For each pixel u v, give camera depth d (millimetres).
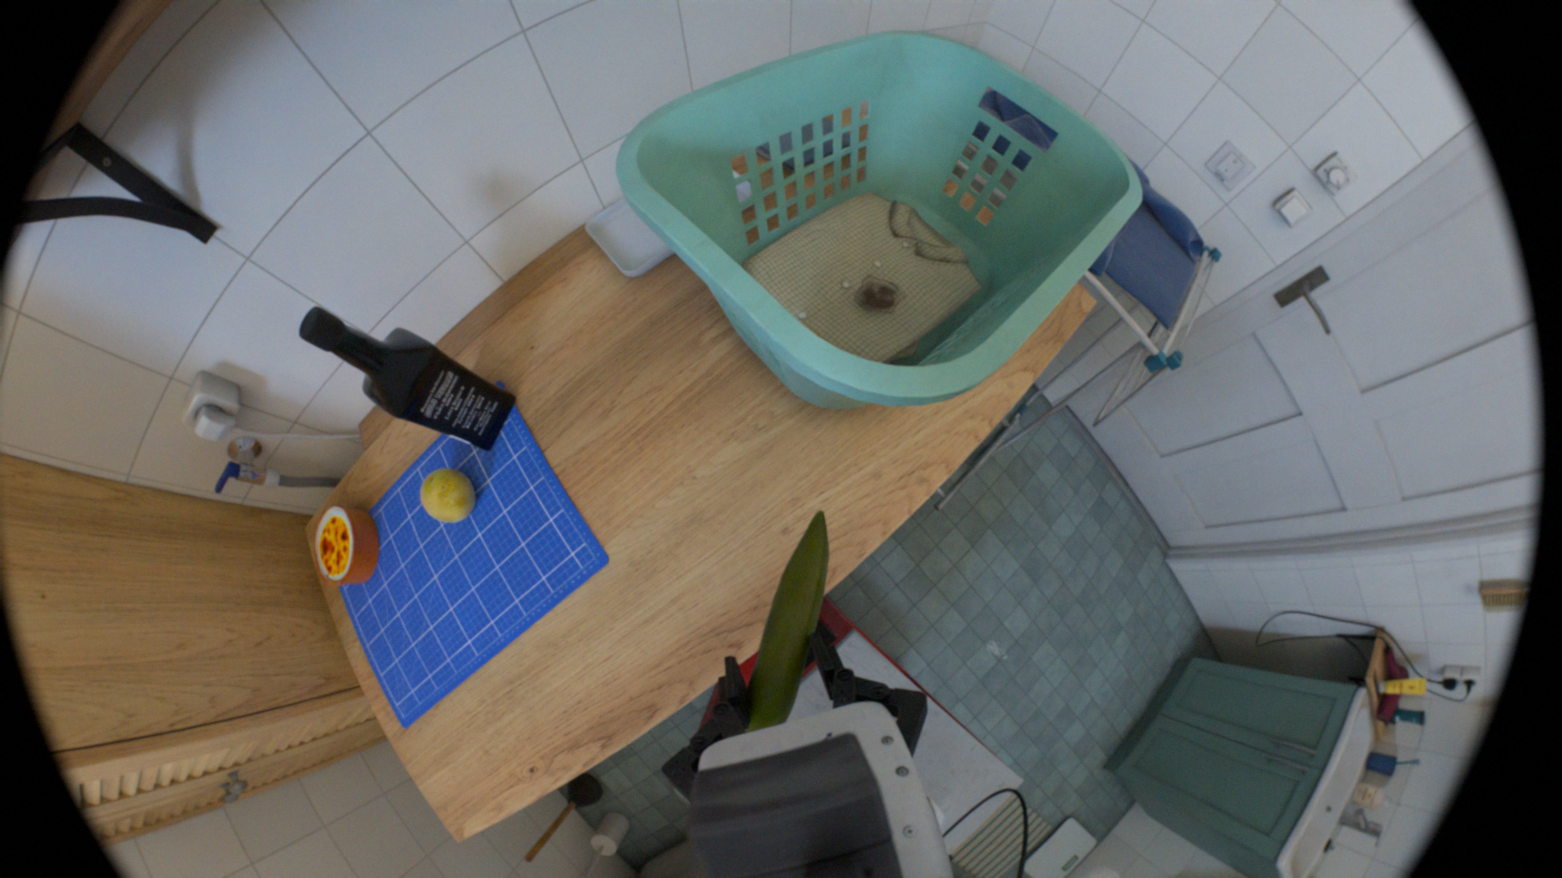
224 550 269
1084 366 1142
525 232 482
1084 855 857
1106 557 1227
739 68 470
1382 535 325
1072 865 850
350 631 381
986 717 1100
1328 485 496
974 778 460
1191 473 984
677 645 391
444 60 230
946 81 370
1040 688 1114
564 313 498
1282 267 413
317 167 209
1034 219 409
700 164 338
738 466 440
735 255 465
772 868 56
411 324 442
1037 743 1055
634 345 482
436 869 477
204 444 241
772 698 217
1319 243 310
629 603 403
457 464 444
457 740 350
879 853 57
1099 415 739
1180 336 755
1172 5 281
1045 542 1256
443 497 372
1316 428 492
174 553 186
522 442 450
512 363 481
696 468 440
